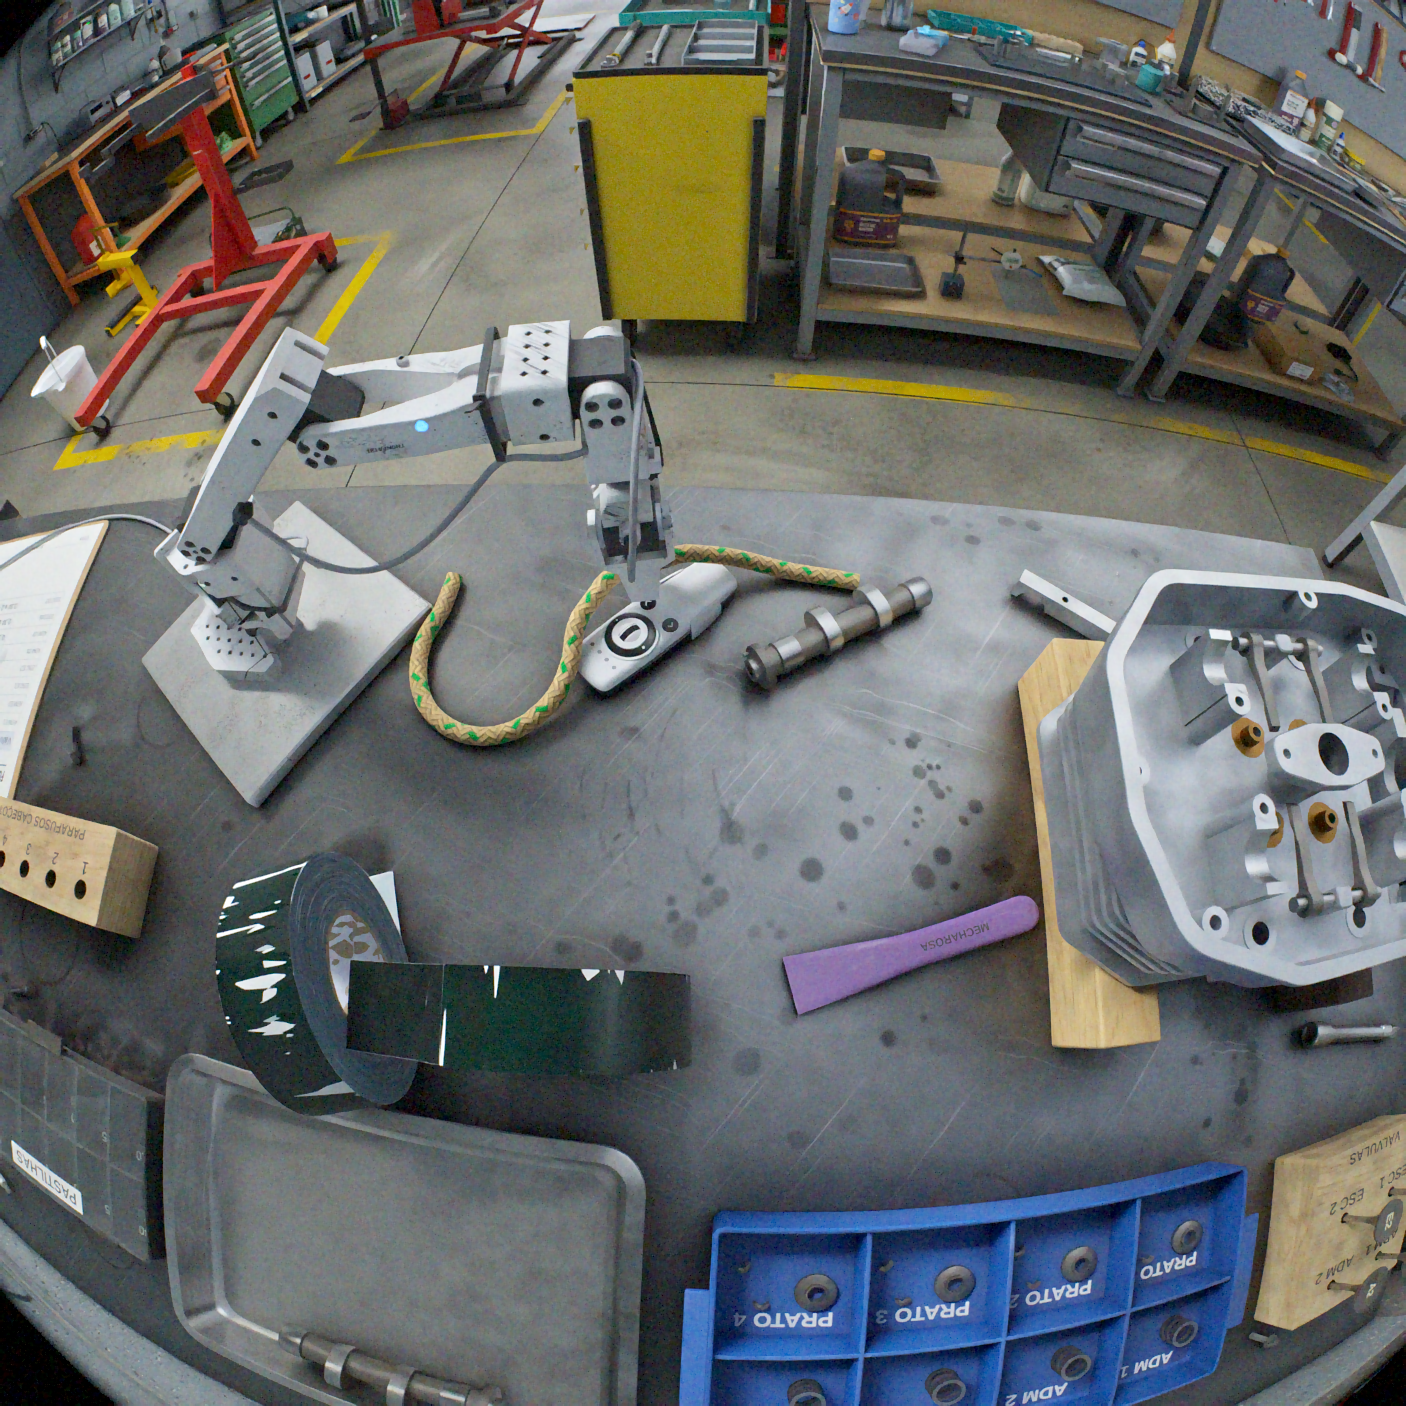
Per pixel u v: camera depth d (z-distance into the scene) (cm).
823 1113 32.6
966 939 36.0
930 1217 28.0
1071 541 49.7
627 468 32.0
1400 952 19.7
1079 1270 27.2
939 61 110.8
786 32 360.9
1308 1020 33.1
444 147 280.3
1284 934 23.8
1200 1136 30.6
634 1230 27.0
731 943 36.8
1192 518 168.5
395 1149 30.7
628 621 43.6
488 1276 27.7
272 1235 27.3
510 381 27.2
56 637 45.2
